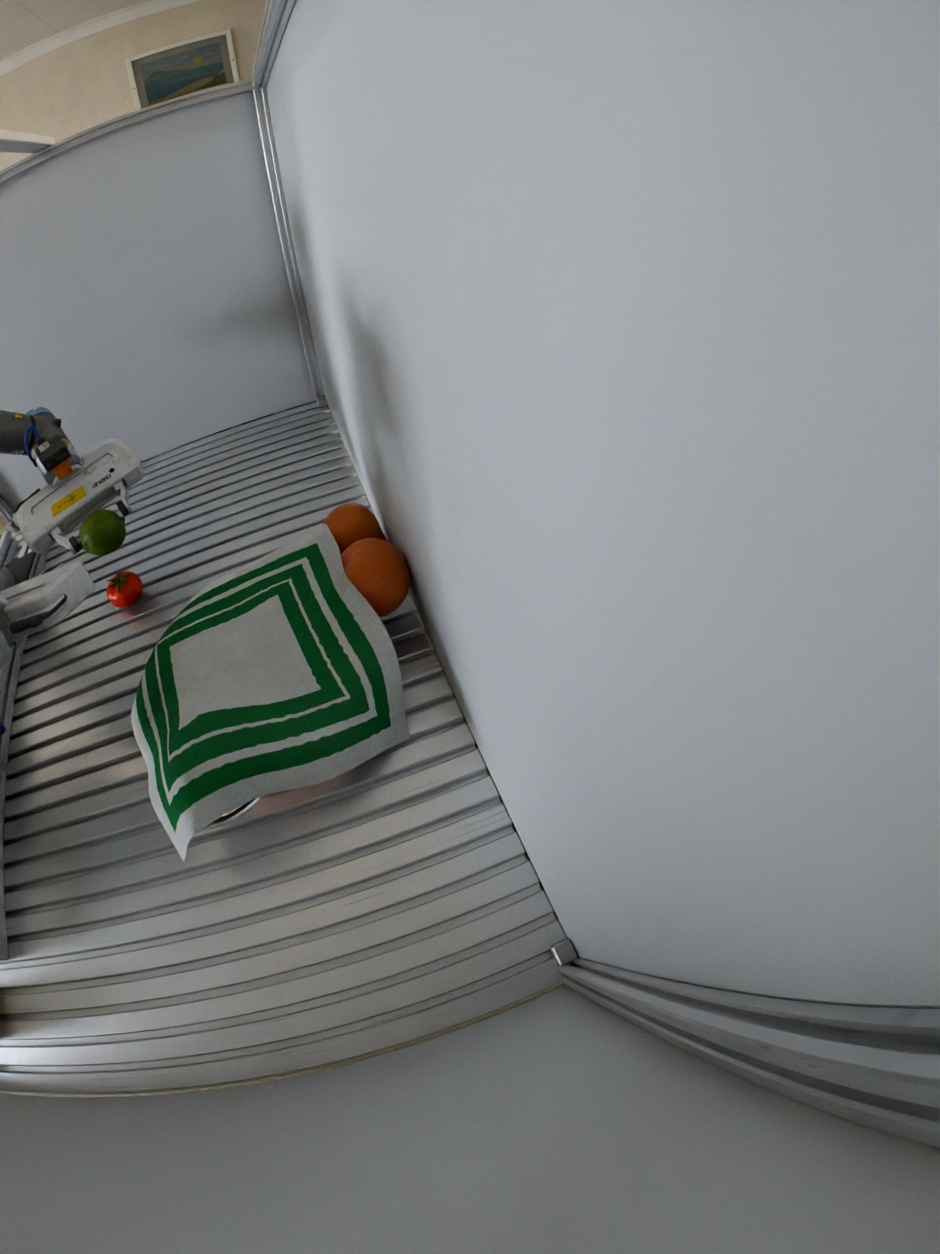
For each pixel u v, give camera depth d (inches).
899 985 2.18
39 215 16.02
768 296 2.11
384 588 19.30
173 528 28.17
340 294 15.12
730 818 4.30
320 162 10.82
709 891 5.00
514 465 6.75
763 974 4.09
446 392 8.36
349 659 18.19
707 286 2.49
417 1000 13.62
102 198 17.54
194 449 33.86
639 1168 2.71
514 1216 2.54
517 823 16.51
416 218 6.34
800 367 2.15
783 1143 2.04
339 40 5.34
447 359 7.66
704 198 2.09
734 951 4.65
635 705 5.69
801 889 3.36
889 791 2.34
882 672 2.28
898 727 2.22
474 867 16.45
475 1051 9.68
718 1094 3.42
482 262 5.13
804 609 2.81
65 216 17.09
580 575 6.01
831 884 2.97
